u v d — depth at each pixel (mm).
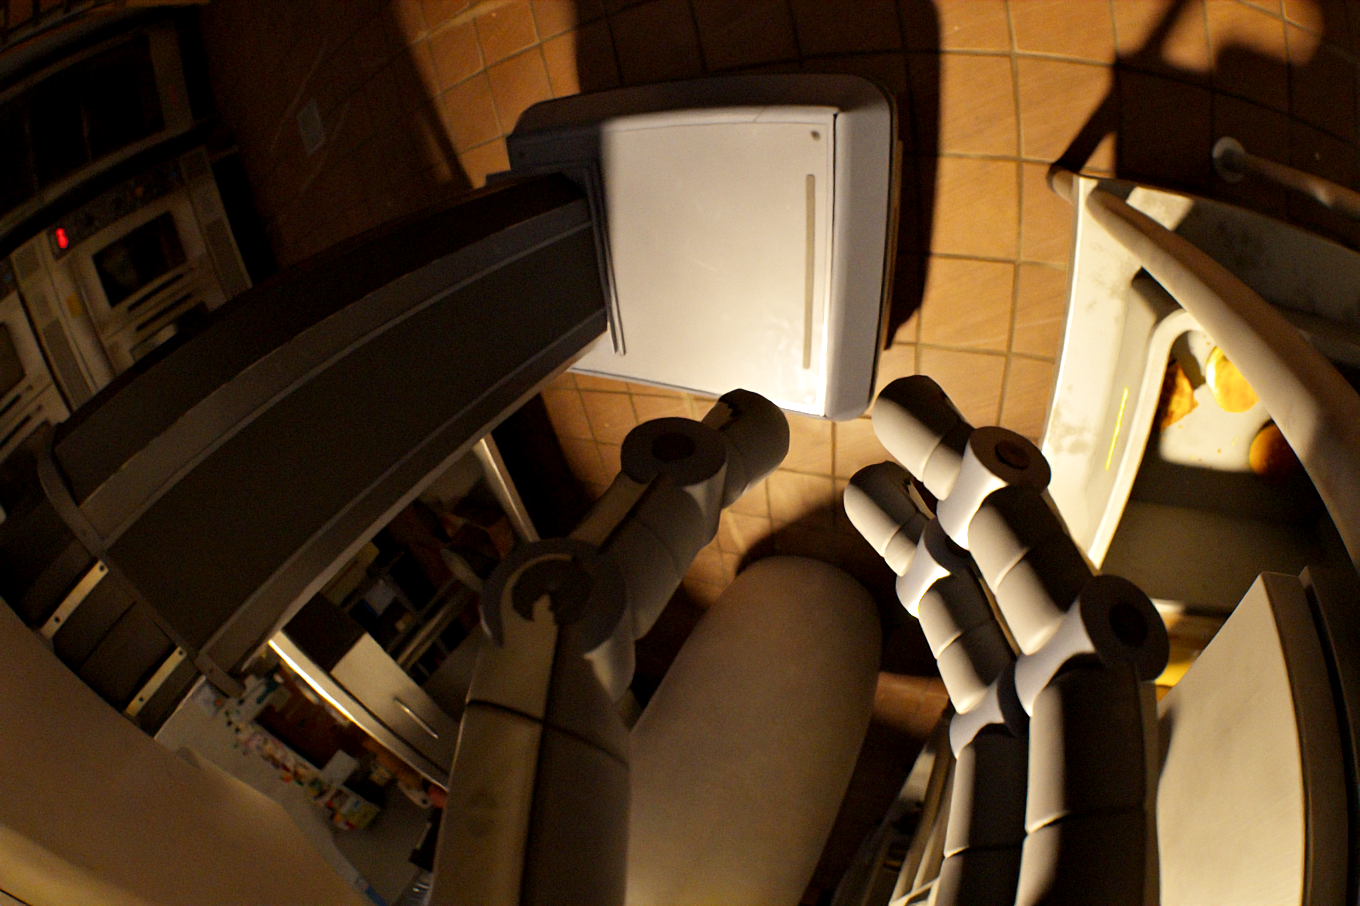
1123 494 371
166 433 239
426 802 2880
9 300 575
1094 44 371
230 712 2120
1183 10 250
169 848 132
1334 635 54
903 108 577
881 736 1639
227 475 292
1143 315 341
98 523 192
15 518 152
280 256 1624
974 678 72
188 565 266
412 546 2770
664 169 552
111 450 204
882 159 482
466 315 486
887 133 465
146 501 229
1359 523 53
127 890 72
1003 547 66
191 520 266
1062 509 584
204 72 1138
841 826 2563
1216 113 314
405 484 466
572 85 764
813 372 635
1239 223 270
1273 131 260
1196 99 324
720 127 491
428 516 1583
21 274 610
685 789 786
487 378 537
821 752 865
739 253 581
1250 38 200
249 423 303
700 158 525
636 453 86
